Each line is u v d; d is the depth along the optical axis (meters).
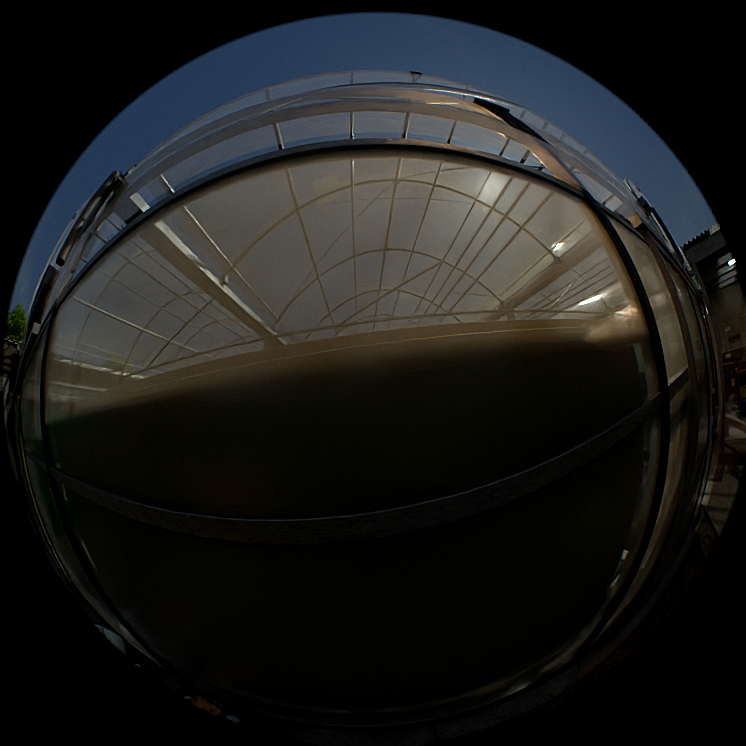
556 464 0.232
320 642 0.220
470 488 0.227
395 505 0.223
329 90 0.354
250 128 0.338
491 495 0.223
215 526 0.196
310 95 0.363
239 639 0.198
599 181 0.464
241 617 0.215
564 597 0.250
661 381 0.273
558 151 0.410
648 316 0.289
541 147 0.363
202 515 0.198
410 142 0.293
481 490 0.223
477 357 0.265
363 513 0.214
